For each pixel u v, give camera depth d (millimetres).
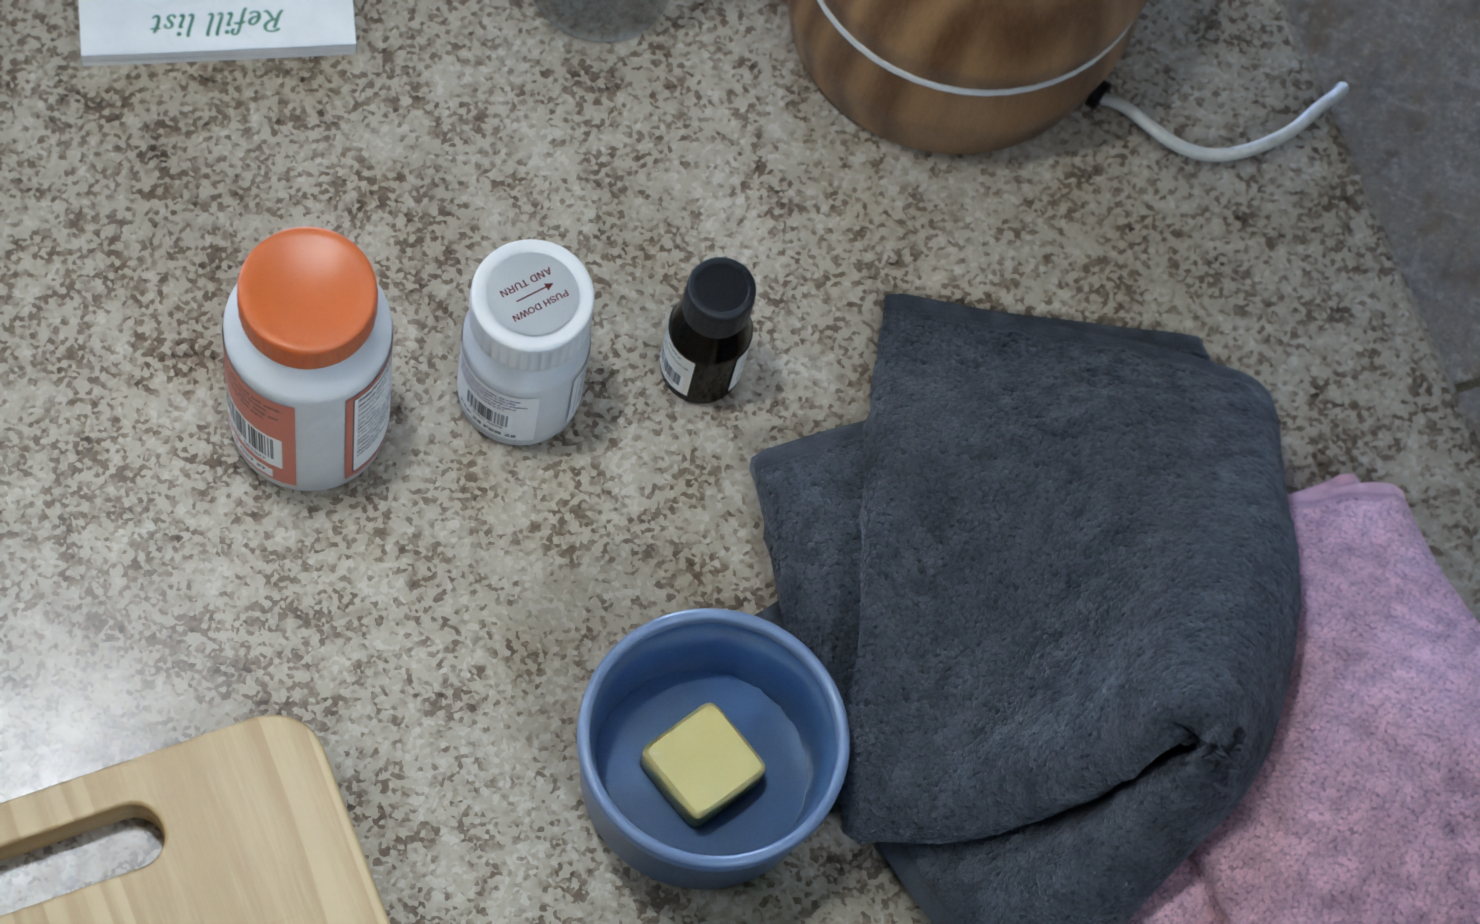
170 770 1025
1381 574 1049
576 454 1087
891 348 1095
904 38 1058
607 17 1142
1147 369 1087
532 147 1124
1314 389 1107
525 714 1056
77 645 1056
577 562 1074
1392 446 1101
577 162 1123
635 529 1079
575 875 1039
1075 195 1127
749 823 1041
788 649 1022
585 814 1045
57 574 1064
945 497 1054
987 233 1121
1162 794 969
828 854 1045
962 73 1063
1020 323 1101
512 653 1062
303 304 985
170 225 1108
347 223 1111
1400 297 1120
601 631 1066
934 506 1053
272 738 1030
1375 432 1103
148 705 1051
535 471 1084
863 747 1024
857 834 1022
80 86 1123
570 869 1039
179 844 1017
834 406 1097
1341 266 1123
